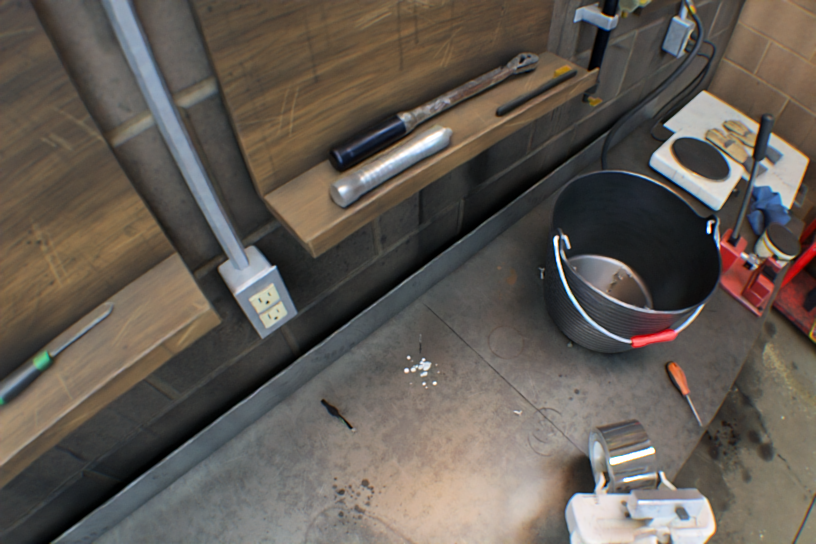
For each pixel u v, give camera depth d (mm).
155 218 383
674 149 1067
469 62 542
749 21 1430
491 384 796
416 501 683
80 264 348
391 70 465
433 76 516
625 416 744
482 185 844
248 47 335
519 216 1005
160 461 637
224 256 508
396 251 779
